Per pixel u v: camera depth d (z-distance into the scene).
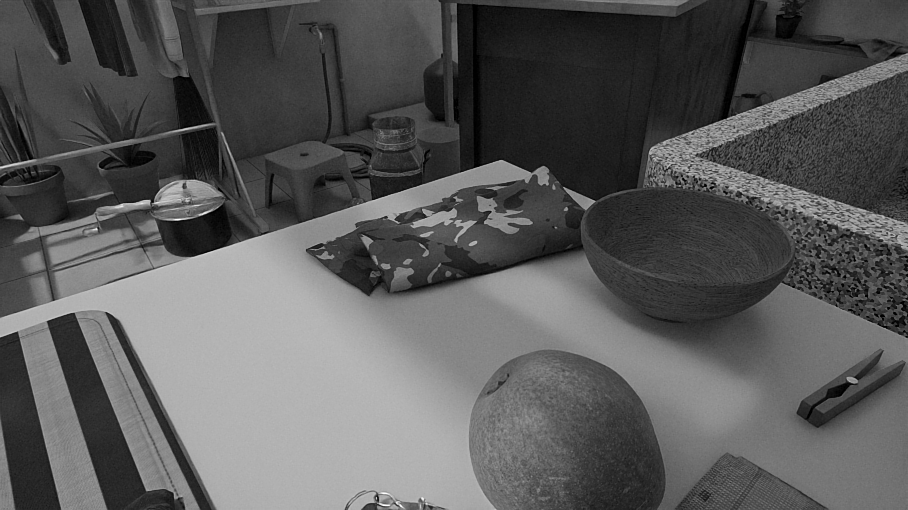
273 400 0.301
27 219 2.221
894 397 0.291
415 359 0.326
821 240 0.461
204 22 2.363
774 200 0.487
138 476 0.257
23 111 2.219
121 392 0.304
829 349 0.323
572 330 0.344
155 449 0.270
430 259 0.391
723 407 0.288
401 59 3.106
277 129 2.854
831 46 2.533
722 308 0.301
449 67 2.460
